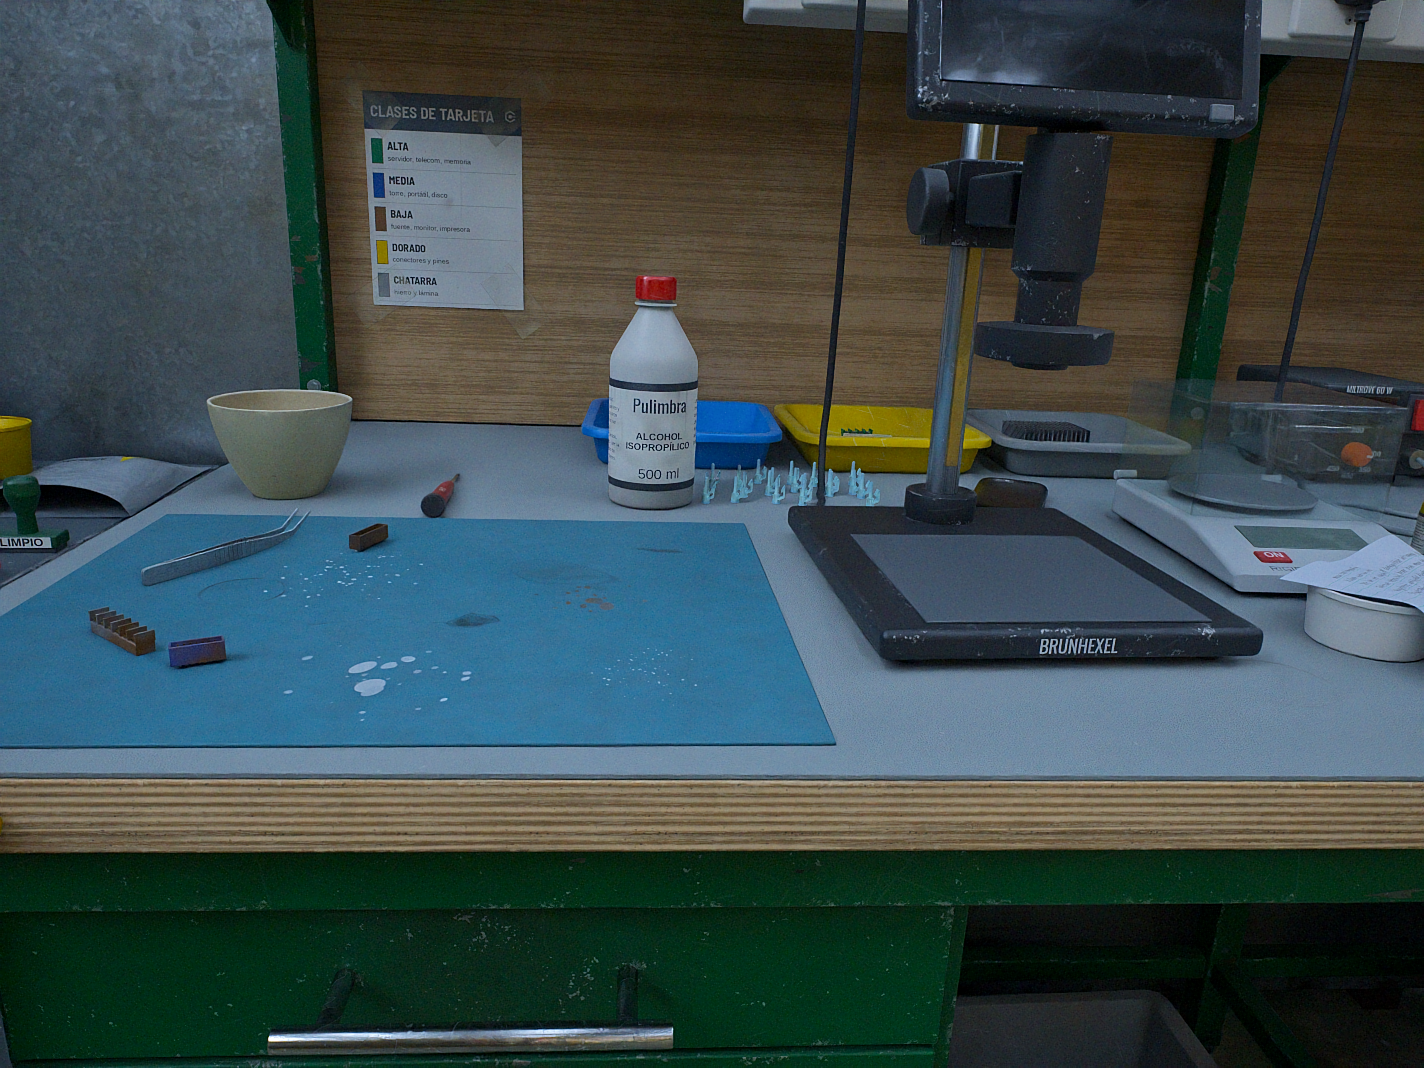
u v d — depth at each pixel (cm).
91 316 103.5
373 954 45.8
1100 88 48.4
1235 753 42.5
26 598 53.7
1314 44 78.7
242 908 42.2
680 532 70.0
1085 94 48.4
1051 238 50.4
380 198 99.3
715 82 98.4
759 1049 49.3
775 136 100.2
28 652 46.7
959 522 67.2
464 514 72.9
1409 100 103.2
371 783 38.2
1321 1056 132.8
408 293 102.0
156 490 91.9
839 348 106.6
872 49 98.5
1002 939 133.4
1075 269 50.7
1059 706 46.2
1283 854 44.9
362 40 95.3
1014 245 52.5
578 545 66.2
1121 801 40.6
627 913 46.1
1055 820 40.6
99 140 98.9
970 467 93.1
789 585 60.8
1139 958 128.1
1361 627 52.9
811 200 102.1
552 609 54.8
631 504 76.0
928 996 48.5
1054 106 48.2
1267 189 104.8
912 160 101.7
